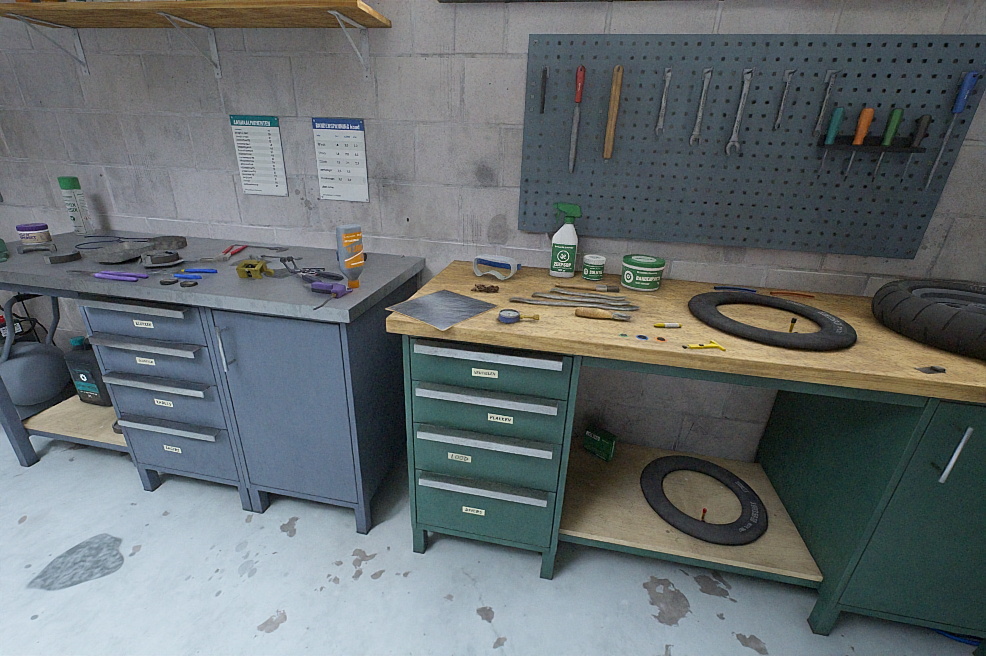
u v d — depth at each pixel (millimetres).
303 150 1671
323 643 1206
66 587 1322
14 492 1656
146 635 1207
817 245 1455
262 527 1554
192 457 1560
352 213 1728
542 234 1621
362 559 1452
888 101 1260
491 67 1443
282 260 1441
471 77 1465
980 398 920
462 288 1381
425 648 1205
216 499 1664
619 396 1803
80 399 1898
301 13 1327
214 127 1704
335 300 1232
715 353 1007
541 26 1373
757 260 1507
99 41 1669
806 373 970
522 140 1508
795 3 1236
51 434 1747
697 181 1432
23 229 1642
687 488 1570
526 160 1509
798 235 1434
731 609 1343
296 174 1715
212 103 1670
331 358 1279
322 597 1327
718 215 1458
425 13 1421
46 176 1941
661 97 1363
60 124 1829
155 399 1484
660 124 1369
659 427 1822
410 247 1735
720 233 1477
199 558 1431
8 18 1699
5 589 1310
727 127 1360
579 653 1209
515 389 1164
